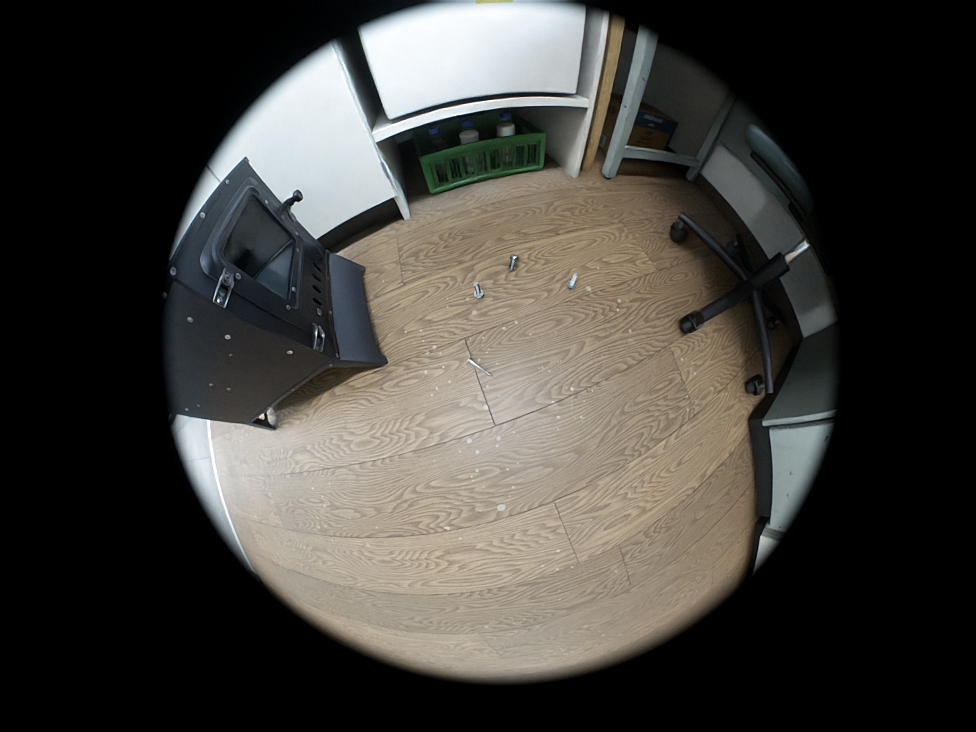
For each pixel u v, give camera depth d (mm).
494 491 354
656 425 374
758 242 460
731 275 483
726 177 465
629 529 306
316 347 268
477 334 448
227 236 105
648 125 491
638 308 453
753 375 379
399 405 409
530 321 452
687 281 475
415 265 508
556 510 336
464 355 436
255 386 222
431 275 496
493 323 453
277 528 278
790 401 216
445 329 454
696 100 318
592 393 403
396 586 267
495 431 390
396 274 504
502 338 443
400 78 196
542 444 379
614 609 220
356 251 542
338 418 400
